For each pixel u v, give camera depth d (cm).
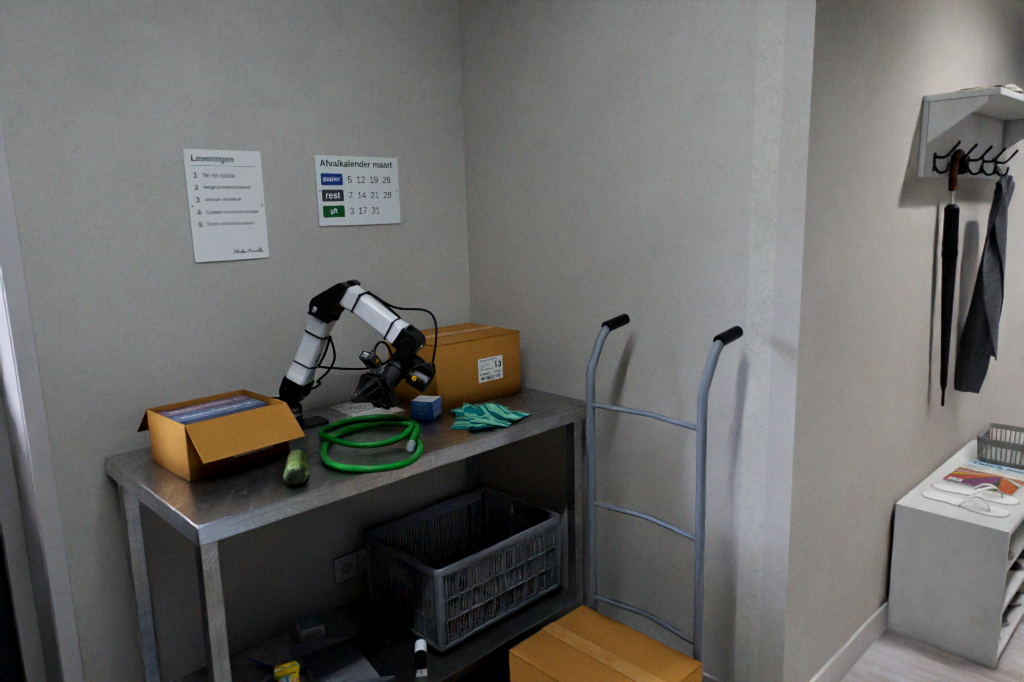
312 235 218.5
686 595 214.5
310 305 190.7
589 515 205.0
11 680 199.5
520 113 233.8
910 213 223.5
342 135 221.6
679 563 214.6
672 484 212.2
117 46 176.8
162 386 193.1
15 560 192.5
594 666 183.8
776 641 195.3
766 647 197.7
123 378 186.2
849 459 211.6
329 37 215.0
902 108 208.6
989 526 223.8
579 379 232.4
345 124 221.9
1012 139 277.7
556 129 224.0
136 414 189.4
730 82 181.4
